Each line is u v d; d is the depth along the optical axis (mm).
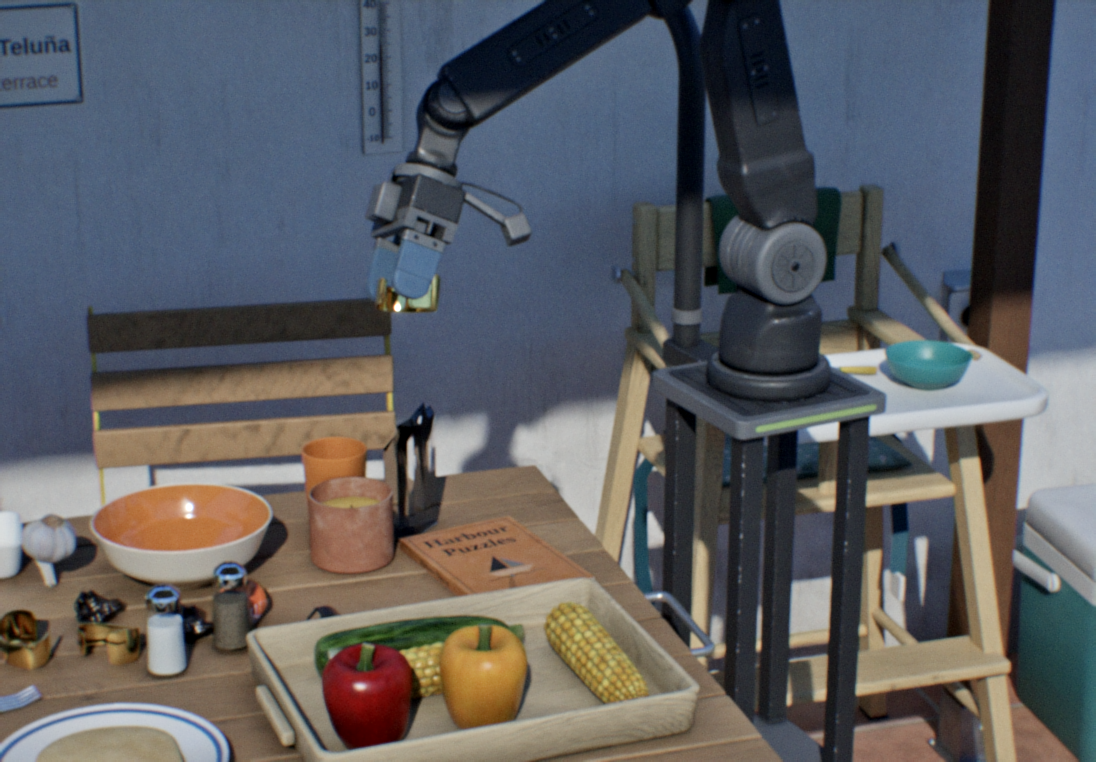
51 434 3242
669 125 3379
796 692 3046
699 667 2166
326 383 2982
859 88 3455
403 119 3251
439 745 1940
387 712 1957
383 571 2378
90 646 2205
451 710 2017
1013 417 2884
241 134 3186
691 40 2510
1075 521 3502
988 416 2871
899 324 3272
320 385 2981
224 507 2425
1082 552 3440
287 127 3203
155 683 2133
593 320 3445
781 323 2354
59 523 2308
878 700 3644
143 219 3182
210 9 3115
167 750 1968
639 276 3201
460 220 3327
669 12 2215
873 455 3176
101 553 2420
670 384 2430
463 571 2349
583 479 3527
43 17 3046
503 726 1958
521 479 2626
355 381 2989
